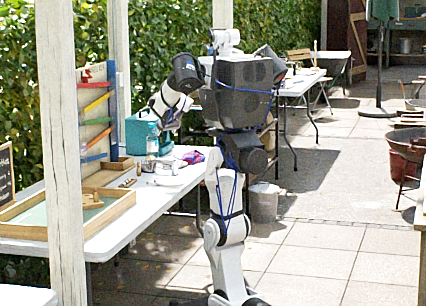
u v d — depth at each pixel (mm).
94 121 4014
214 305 3636
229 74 3298
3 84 3909
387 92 11444
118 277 4760
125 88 4880
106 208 3529
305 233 5495
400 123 7030
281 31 10576
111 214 3404
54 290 2858
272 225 5672
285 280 4682
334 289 4544
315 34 12540
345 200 6253
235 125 3366
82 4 4668
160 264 4959
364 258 5016
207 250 3623
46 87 2691
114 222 3393
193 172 4197
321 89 9804
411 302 4356
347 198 6305
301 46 11423
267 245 5271
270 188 5694
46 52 2663
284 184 6730
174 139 6692
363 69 12379
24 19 4052
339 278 4702
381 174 7009
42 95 2702
